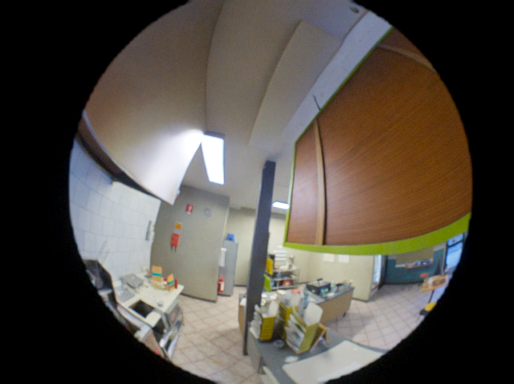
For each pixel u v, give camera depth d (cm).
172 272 184.5
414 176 14.6
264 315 73.2
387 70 16.0
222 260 254.1
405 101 14.1
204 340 56.5
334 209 40.7
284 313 73.9
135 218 92.6
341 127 46.9
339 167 44.0
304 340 38.3
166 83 28.1
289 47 37.1
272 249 431.5
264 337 52.7
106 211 38.9
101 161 28.4
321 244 39.5
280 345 42.6
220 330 96.7
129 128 20.2
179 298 148.1
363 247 23.5
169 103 38.7
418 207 12.4
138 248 90.6
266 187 158.4
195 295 181.7
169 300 66.1
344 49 35.3
